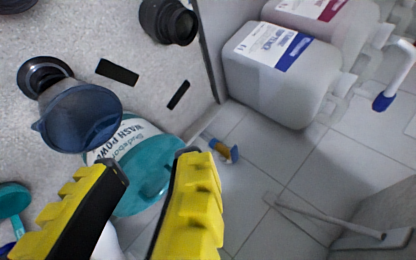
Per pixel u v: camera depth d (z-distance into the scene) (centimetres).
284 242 45.1
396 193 31.8
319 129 55.6
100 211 10.3
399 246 21.7
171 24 28.6
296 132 56.6
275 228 46.8
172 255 6.3
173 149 35.8
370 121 53.6
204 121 59.1
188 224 7.1
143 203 37.8
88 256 9.2
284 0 52.7
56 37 26.2
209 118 59.2
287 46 45.0
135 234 52.9
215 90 60.8
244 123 61.6
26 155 30.9
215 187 8.9
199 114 59.4
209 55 49.5
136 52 35.3
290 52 44.0
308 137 55.2
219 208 9.2
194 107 55.9
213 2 41.9
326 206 46.7
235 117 63.2
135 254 37.6
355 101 57.2
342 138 53.1
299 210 40.1
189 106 54.0
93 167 11.2
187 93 50.7
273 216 48.0
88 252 9.2
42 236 8.3
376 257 25.2
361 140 51.9
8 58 24.0
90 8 27.3
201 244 6.3
